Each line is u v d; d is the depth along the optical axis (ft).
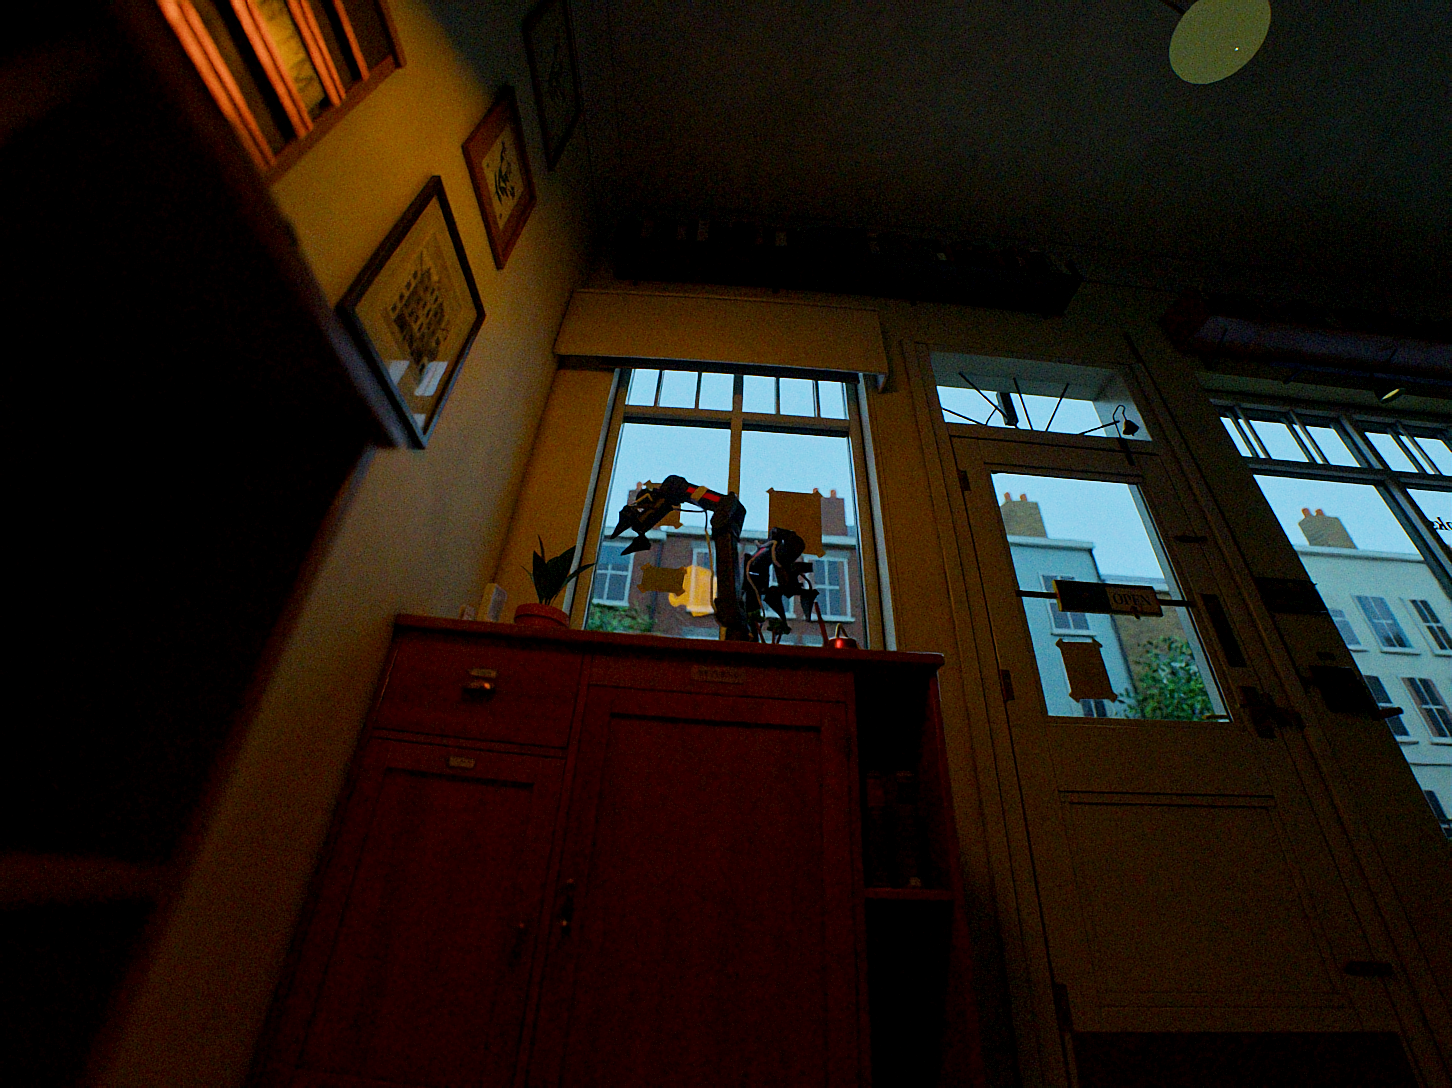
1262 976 4.288
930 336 8.472
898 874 3.554
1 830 1.136
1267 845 4.830
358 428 1.771
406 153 3.691
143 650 1.374
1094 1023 4.108
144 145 1.025
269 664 1.390
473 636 4.113
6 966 1.007
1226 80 7.038
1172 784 5.088
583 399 7.570
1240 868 4.730
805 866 3.383
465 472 5.177
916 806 3.698
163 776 1.214
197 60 2.023
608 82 7.764
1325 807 4.964
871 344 7.721
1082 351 8.439
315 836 3.266
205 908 2.467
